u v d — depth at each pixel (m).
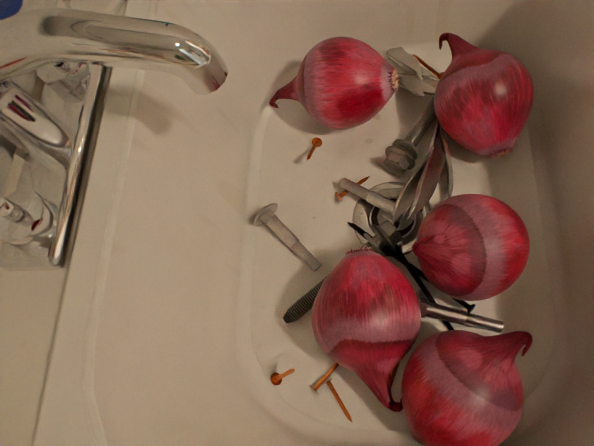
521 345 0.280
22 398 0.262
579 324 0.336
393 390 0.352
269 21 0.428
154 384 0.288
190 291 0.338
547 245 0.370
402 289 0.318
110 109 0.312
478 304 0.364
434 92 0.417
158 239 0.314
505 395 0.280
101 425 0.242
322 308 0.320
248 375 0.369
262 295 0.394
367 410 0.350
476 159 0.405
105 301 0.268
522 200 0.386
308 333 0.377
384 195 0.406
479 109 0.355
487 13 0.412
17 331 0.276
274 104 0.426
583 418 0.293
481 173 0.400
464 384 0.279
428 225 0.334
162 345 0.305
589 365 0.317
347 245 0.397
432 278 0.335
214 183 0.382
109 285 0.272
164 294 0.313
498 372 0.283
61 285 0.282
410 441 0.335
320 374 0.365
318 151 0.433
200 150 0.369
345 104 0.381
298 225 0.411
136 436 0.255
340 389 0.359
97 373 0.254
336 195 0.411
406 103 0.435
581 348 0.329
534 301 0.358
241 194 0.418
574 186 0.351
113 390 0.260
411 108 0.433
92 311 0.264
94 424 0.242
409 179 0.384
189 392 0.309
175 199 0.335
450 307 0.355
